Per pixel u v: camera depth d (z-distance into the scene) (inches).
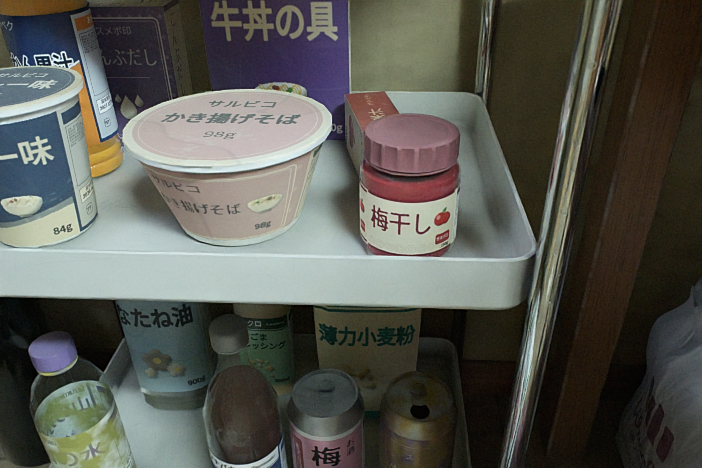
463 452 24.90
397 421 19.07
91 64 18.56
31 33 17.23
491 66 22.24
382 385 26.06
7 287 14.43
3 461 30.12
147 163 14.32
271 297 14.10
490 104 23.19
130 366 30.19
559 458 29.78
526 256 13.28
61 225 16.25
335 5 19.99
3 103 14.12
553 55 23.67
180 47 21.47
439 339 29.61
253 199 15.02
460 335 29.27
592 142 11.21
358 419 19.58
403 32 23.55
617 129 21.15
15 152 14.61
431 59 24.04
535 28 23.17
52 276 14.16
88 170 16.74
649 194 21.74
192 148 14.64
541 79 24.21
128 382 29.26
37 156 14.94
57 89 14.97
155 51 20.39
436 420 18.81
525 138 25.59
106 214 17.97
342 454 19.69
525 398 14.76
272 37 20.66
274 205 15.56
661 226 27.47
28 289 14.42
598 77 10.46
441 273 13.44
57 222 16.14
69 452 20.29
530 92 24.52
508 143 25.76
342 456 19.75
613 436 30.88
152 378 26.46
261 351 26.71
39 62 17.67
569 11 22.76
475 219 17.40
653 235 27.75
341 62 21.00
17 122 14.26
